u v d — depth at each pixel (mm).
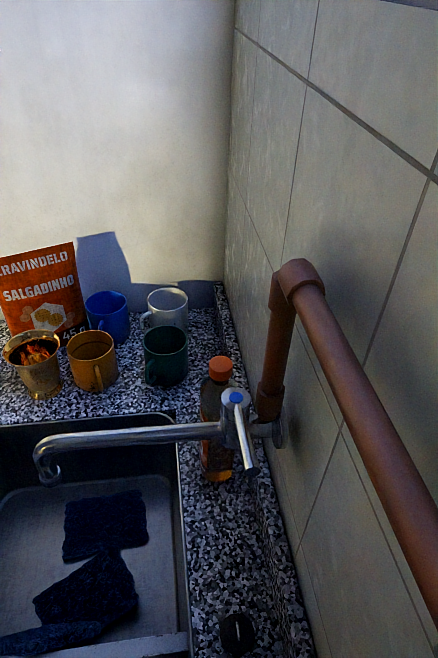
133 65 649
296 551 482
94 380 747
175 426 441
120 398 761
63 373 803
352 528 322
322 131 328
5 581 694
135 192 777
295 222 408
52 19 601
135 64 649
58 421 723
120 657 504
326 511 376
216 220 834
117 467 816
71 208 780
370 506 290
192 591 532
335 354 240
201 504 617
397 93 226
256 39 506
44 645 498
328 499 369
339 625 363
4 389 770
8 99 657
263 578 545
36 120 680
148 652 509
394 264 240
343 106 290
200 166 762
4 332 886
